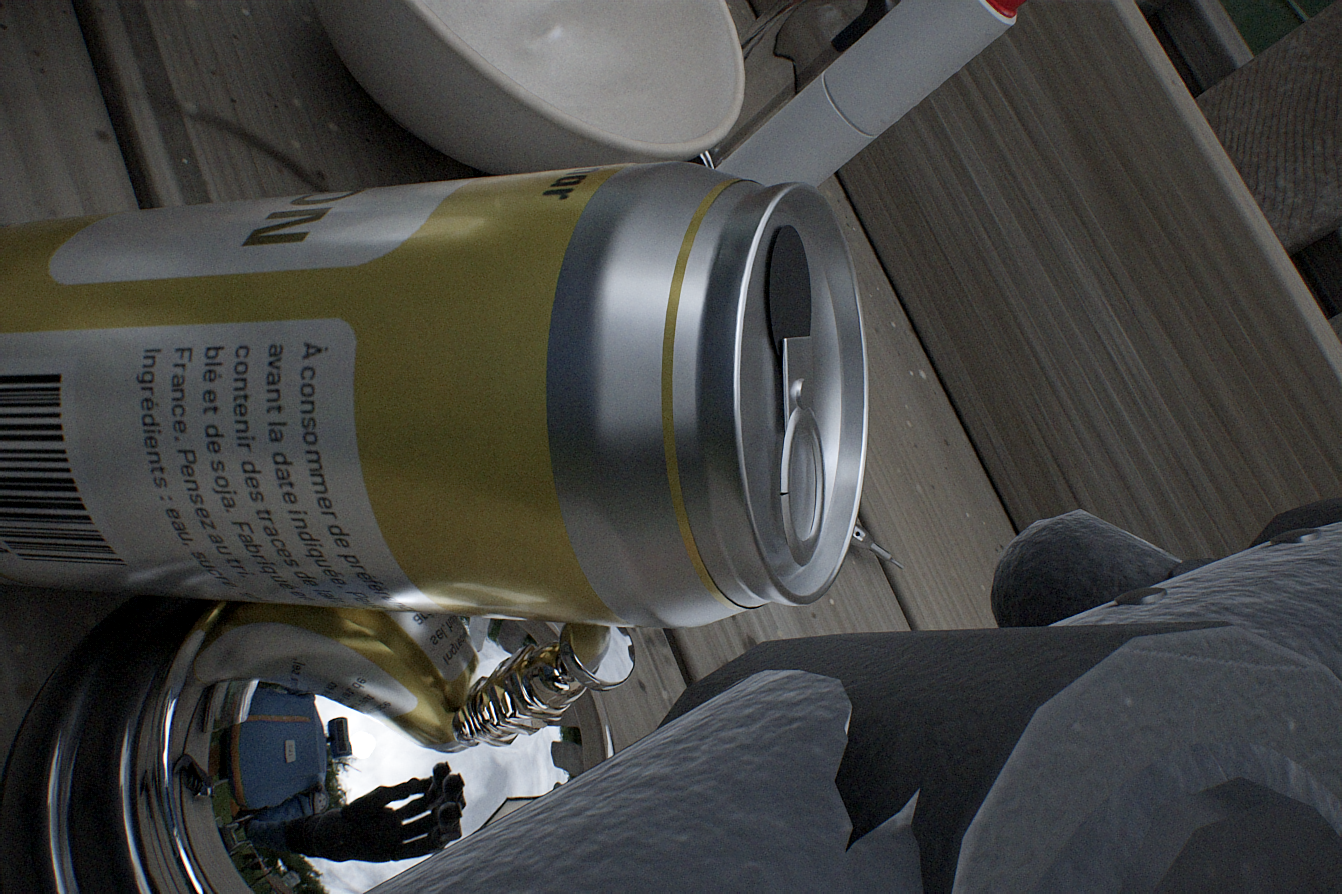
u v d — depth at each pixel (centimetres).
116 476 16.3
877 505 40.4
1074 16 42.7
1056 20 43.1
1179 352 41.1
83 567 17.9
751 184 15.1
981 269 45.5
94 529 17.0
